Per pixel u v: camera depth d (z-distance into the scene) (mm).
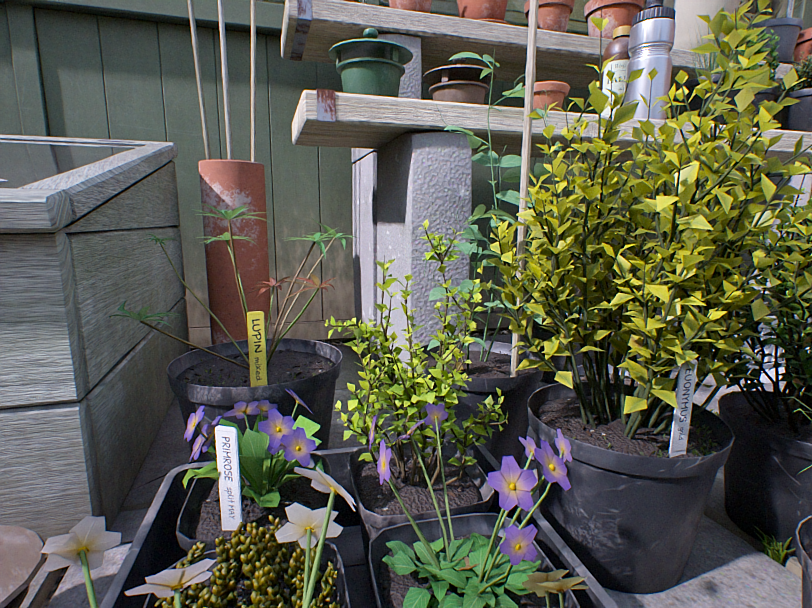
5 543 331
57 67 957
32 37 930
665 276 342
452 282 720
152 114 1020
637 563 381
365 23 839
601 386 422
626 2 1035
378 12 842
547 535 341
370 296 960
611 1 1039
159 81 1013
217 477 354
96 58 973
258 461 367
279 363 542
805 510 422
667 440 393
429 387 318
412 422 353
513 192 589
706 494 377
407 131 688
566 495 399
